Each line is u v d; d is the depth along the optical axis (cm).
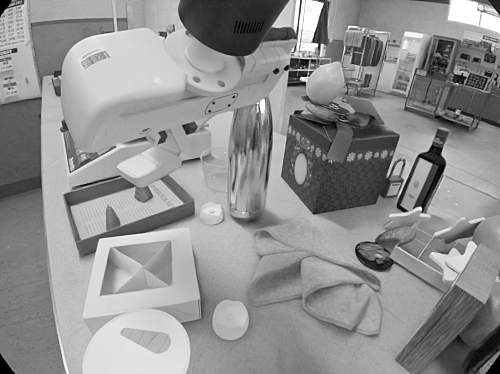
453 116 479.8
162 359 15.0
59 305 28.3
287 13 181.9
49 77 164.9
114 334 16.0
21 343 98.2
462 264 31.0
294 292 32.2
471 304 18.0
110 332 16.1
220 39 14.6
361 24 799.7
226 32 14.1
